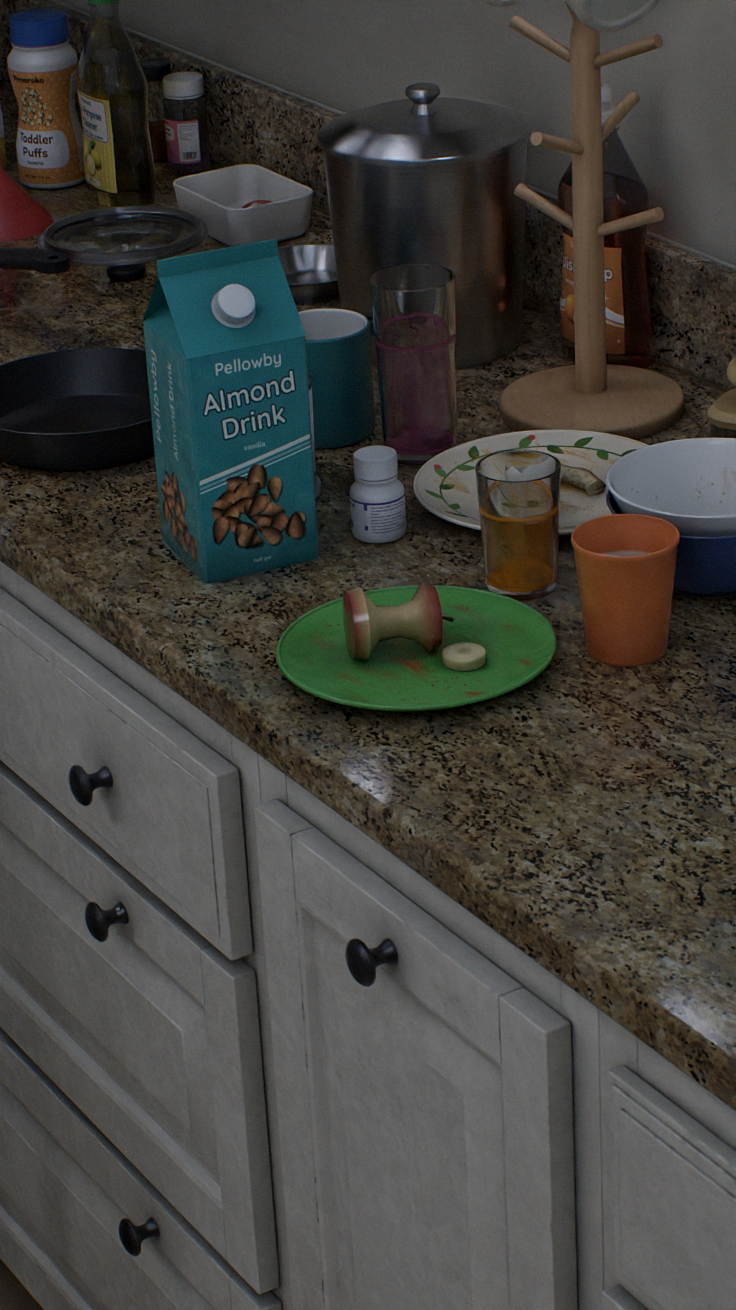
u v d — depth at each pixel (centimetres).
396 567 221.2
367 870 192.1
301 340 215.5
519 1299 186.4
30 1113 261.8
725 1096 161.3
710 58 243.3
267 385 215.7
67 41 309.8
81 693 221.8
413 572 220.2
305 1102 206.9
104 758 221.4
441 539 225.5
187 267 214.6
